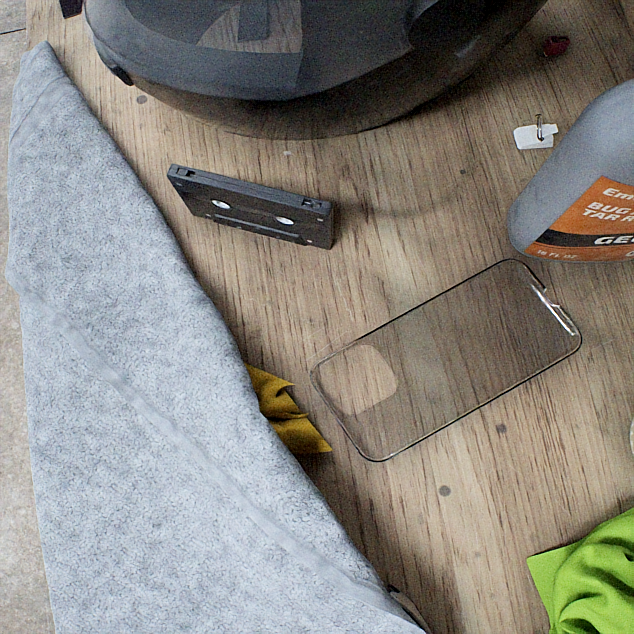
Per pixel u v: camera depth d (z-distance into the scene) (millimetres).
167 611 323
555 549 325
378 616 283
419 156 389
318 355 359
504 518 331
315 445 343
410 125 396
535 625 315
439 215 378
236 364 313
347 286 370
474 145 390
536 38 410
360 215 381
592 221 291
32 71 403
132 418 344
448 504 335
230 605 320
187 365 323
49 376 350
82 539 334
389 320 363
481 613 318
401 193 384
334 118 343
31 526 1205
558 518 329
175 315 343
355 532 333
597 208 275
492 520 331
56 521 336
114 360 339
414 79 315
